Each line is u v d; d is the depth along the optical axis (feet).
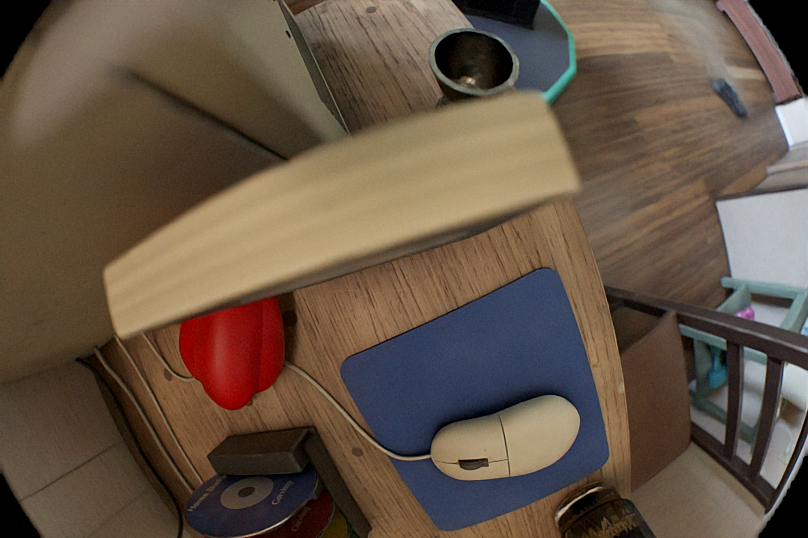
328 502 0.666
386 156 0.172
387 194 0.173
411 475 0.782
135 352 0.875
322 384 0.800
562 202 0.715
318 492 0.685
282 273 0.181
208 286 0.187
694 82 2.608
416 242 0.222
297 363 0.803
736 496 0.905
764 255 1.937
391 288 0.767
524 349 0.733
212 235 0.185
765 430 0.627
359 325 0.780
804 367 0.345
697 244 2.844
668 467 2.044
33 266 0.199
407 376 0.764
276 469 0.672
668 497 1.675
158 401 0.877
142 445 0.917
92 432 0.800
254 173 0.406
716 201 2.715
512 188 0.166
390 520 0.815
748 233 2.199
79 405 0.795
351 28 0.733
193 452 0.876
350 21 0.731
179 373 0.852
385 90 0.738
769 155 2.390
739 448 1.373
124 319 0.200
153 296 0.194
